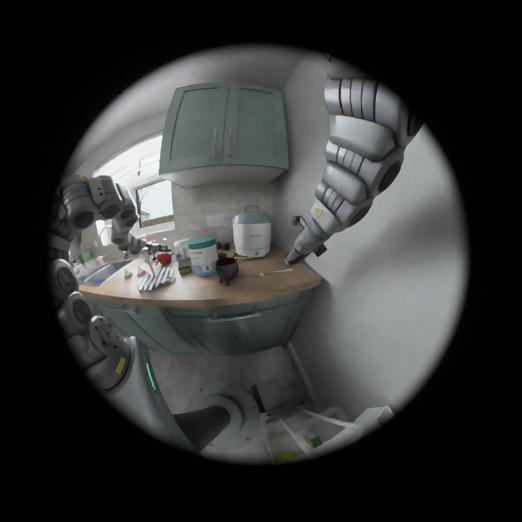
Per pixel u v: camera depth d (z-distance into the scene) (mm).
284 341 642
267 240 579
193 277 385
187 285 333
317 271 447
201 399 247
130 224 206
